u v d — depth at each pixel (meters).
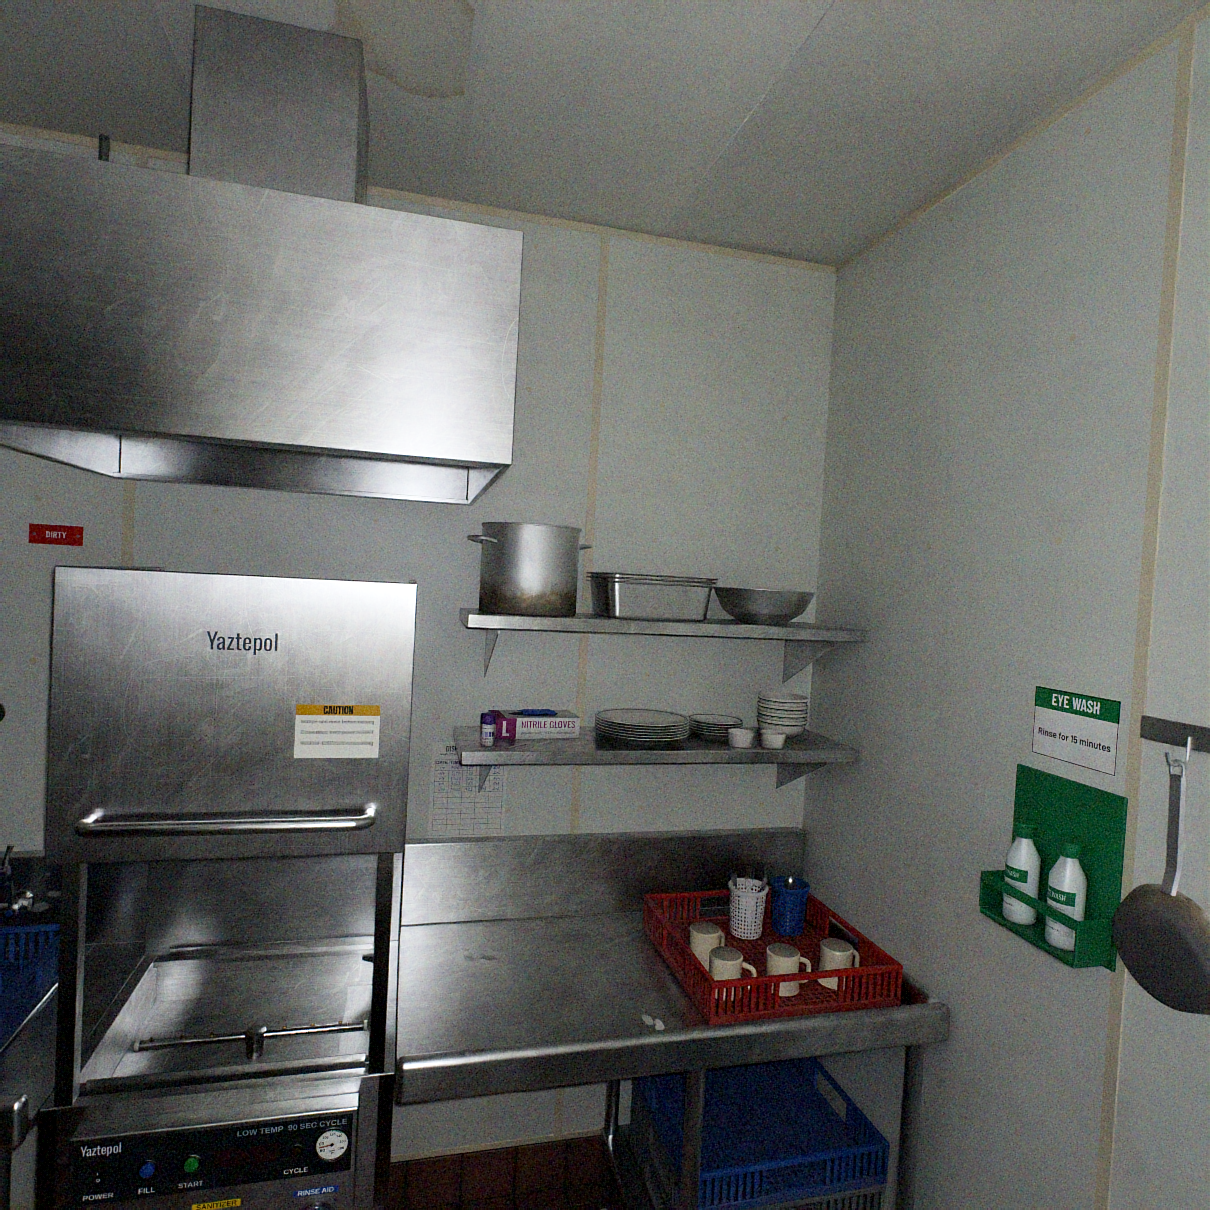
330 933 2.029
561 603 2.007
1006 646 1.704
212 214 1.206
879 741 2.141
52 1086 1.436
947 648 1.890
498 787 2.259
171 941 1.934
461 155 1.939
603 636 2.335
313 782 1.452
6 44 1.610
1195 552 1.304
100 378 1.177
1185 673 1.311
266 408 1.237
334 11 1.463
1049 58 1.485
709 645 2.422
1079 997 1.483
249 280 1.223
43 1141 1.377
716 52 1.518
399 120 1.807
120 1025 1.686
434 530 2.198
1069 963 1.405
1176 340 1.354
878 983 1.862
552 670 2.300
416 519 2.184
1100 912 1.436
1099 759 1.462
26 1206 2.005
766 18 1.421
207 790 1.407
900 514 2.096
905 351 2.107
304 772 1.447
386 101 1.736
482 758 1.925
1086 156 1.557
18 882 1.919
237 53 1.474
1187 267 1.340
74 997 1.383
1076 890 1.435
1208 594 1.279
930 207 2.026
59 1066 1.381
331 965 2.033
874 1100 2.089
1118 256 1.474
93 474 1.979
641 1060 1.593
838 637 2.161
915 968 1.951
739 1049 1.648
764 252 2.402
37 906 1.931
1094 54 1.468
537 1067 1.538
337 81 1.520
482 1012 1.755
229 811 1.417
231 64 1.472
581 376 2.286
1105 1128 1.413
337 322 1.258
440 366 1.302
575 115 1.750
